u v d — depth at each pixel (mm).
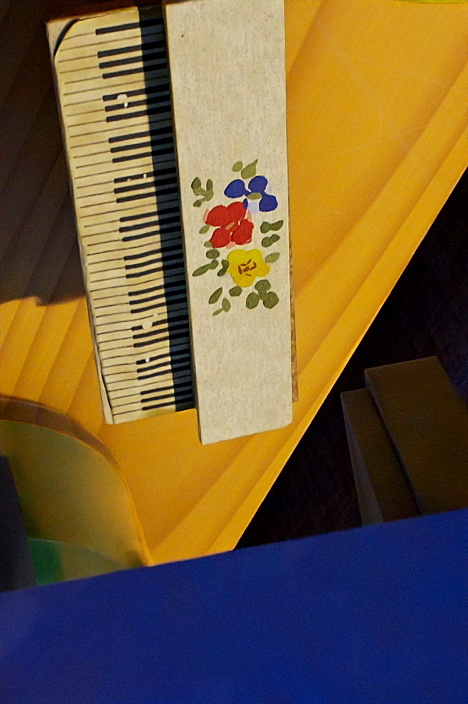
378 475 118
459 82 395
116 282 353
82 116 328
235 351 362
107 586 66
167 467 445
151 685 56
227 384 367
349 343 434
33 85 369
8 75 366
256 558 66
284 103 328
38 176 383
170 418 435
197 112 325
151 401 375
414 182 409
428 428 122
